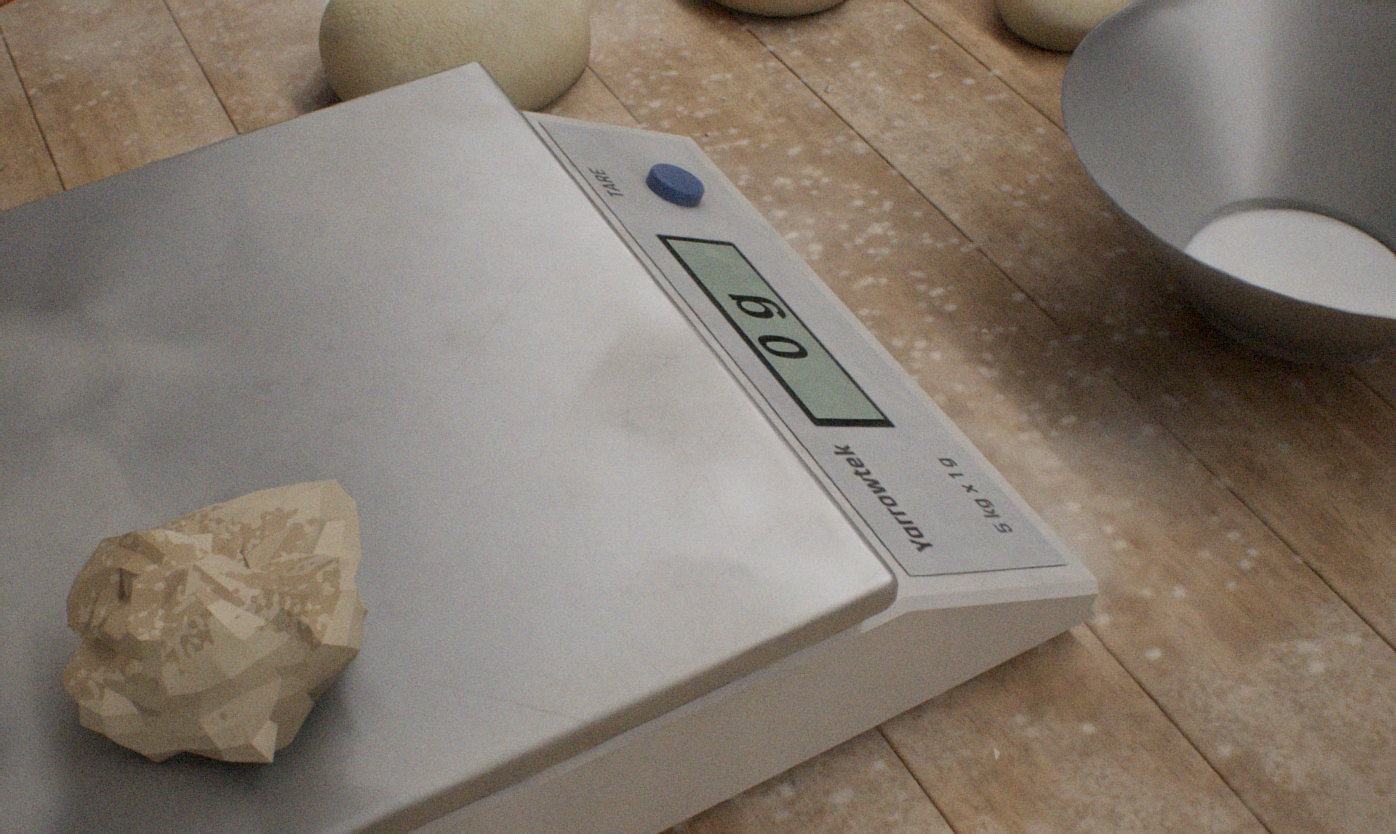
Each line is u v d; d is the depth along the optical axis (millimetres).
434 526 415
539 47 668
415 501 421
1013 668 485
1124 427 555
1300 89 628
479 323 469
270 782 362
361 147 532
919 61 716
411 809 360
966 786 457
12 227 507
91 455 435
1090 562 513
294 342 466
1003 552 464
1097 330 590
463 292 479
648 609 395
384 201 511
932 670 454
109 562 363
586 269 485
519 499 421
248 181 521
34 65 733
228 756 356
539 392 449
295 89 712
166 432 441
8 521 419
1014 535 475
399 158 527
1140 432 552
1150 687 479
